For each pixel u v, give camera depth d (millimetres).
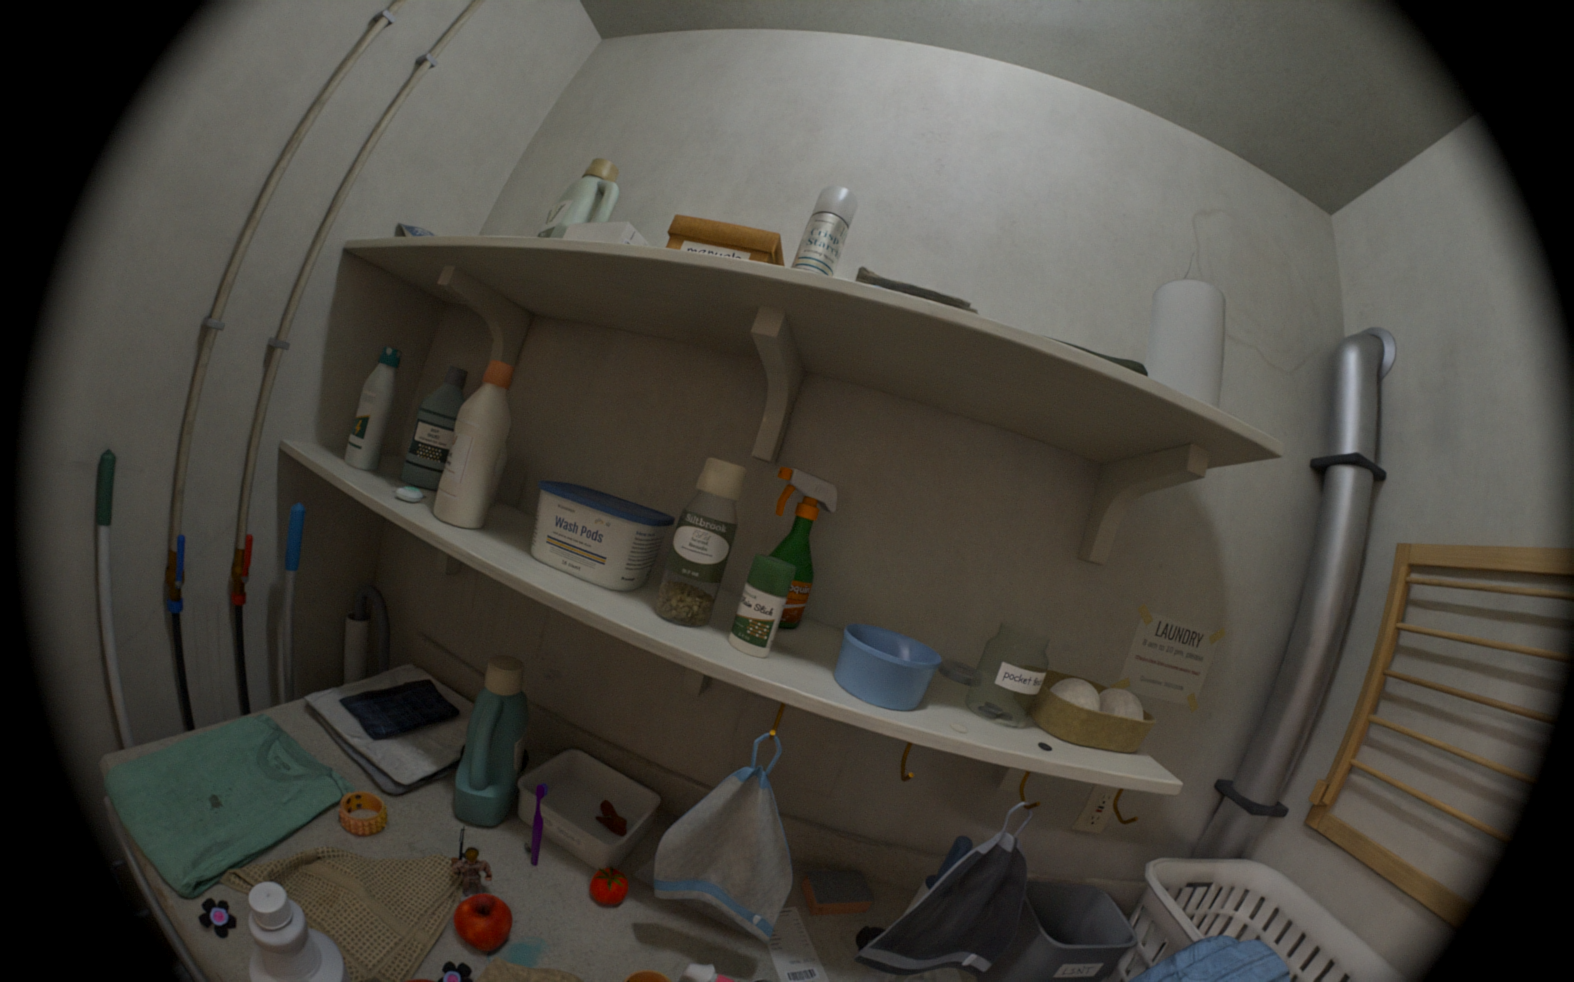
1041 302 676
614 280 528
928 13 629
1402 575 376
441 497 522
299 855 265
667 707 733
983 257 691
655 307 599
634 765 717
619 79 810
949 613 681
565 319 778
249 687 514
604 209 594
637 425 757
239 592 475
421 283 707
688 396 746
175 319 289
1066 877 618
